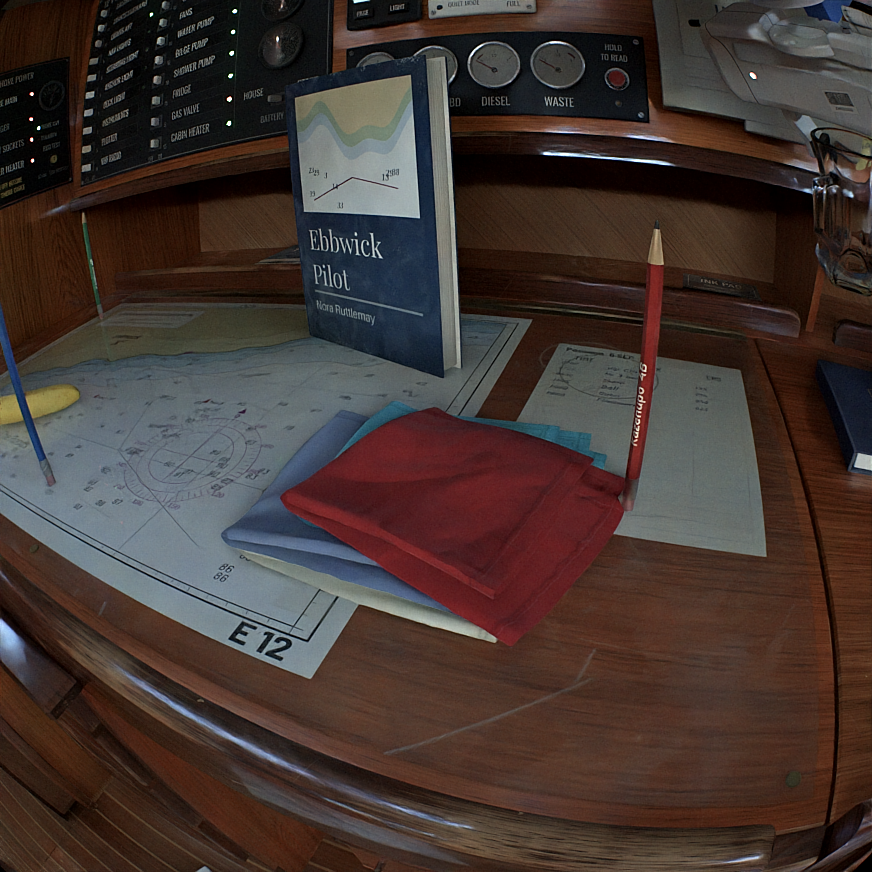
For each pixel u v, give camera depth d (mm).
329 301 489
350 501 271
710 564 243
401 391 422
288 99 419
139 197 830
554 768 162
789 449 319
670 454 327
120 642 215
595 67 402
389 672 208
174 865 645
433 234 379
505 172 762
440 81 339
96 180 656
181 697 166
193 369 488
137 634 221
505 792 156
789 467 302
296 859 671
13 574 213
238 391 440
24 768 592
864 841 73
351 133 389
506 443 321
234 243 975
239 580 256
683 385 406
